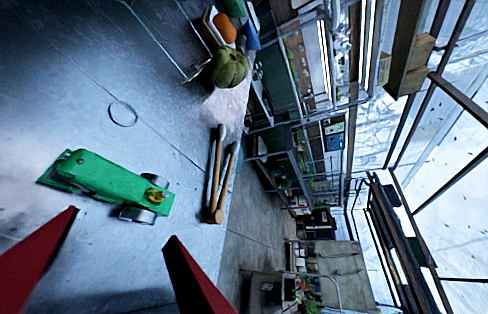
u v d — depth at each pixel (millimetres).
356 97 2084
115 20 173
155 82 213
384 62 1403
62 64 123
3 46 95
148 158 183
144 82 196
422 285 2140
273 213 3295
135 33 196
